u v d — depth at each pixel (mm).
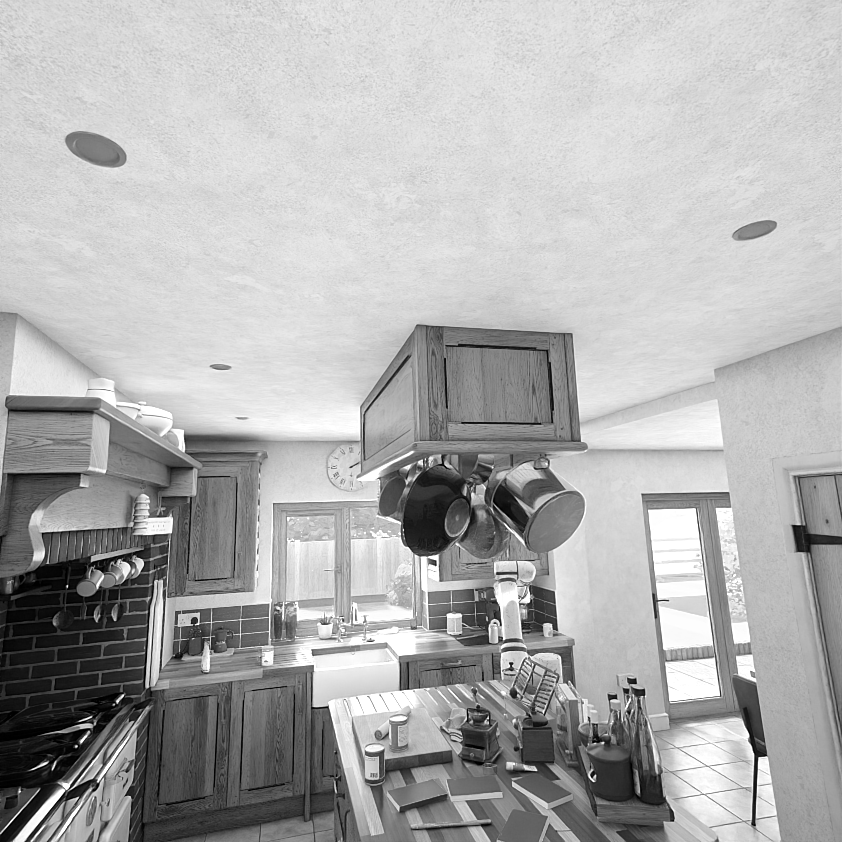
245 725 3440
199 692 3400
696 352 2229
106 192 1036
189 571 3772
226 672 3464
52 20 691
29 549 1549
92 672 3087
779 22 725
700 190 1087
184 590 3737
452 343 1808
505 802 1832
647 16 705
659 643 4929
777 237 1293
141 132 880
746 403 2346
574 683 4009
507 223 1179
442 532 1804
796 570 2101
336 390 2696
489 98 826
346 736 2401
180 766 3321
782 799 2193
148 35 711
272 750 3455
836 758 1976
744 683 3323
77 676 3063
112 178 995
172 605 3909
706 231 1249
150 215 1114
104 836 2596
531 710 2186
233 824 3397
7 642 3015
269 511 4292
